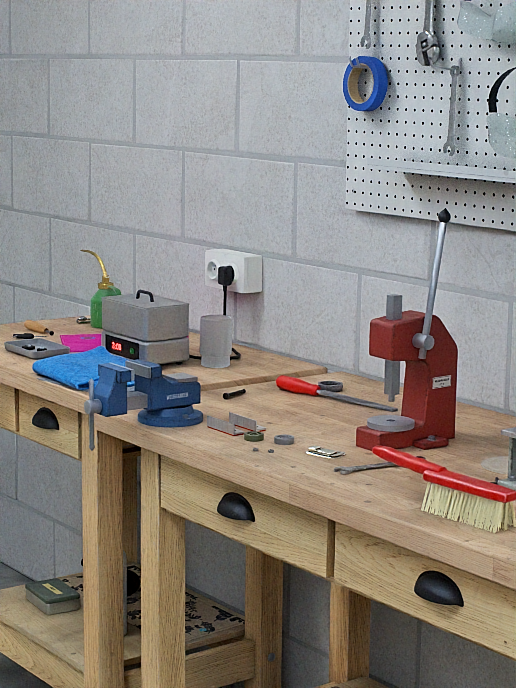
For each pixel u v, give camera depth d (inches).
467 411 117.41
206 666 136.71
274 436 107.14
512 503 87.62
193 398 113.03
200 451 105.26
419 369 107.00
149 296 136.66
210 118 144.29
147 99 152.63
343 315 131.48
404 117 121.34
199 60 144.80
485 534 86.79
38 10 168.38
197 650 155.40
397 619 129.76
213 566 151.53
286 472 99.39
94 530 126.84
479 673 122.25
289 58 133.93
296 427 111.61
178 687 118.54
